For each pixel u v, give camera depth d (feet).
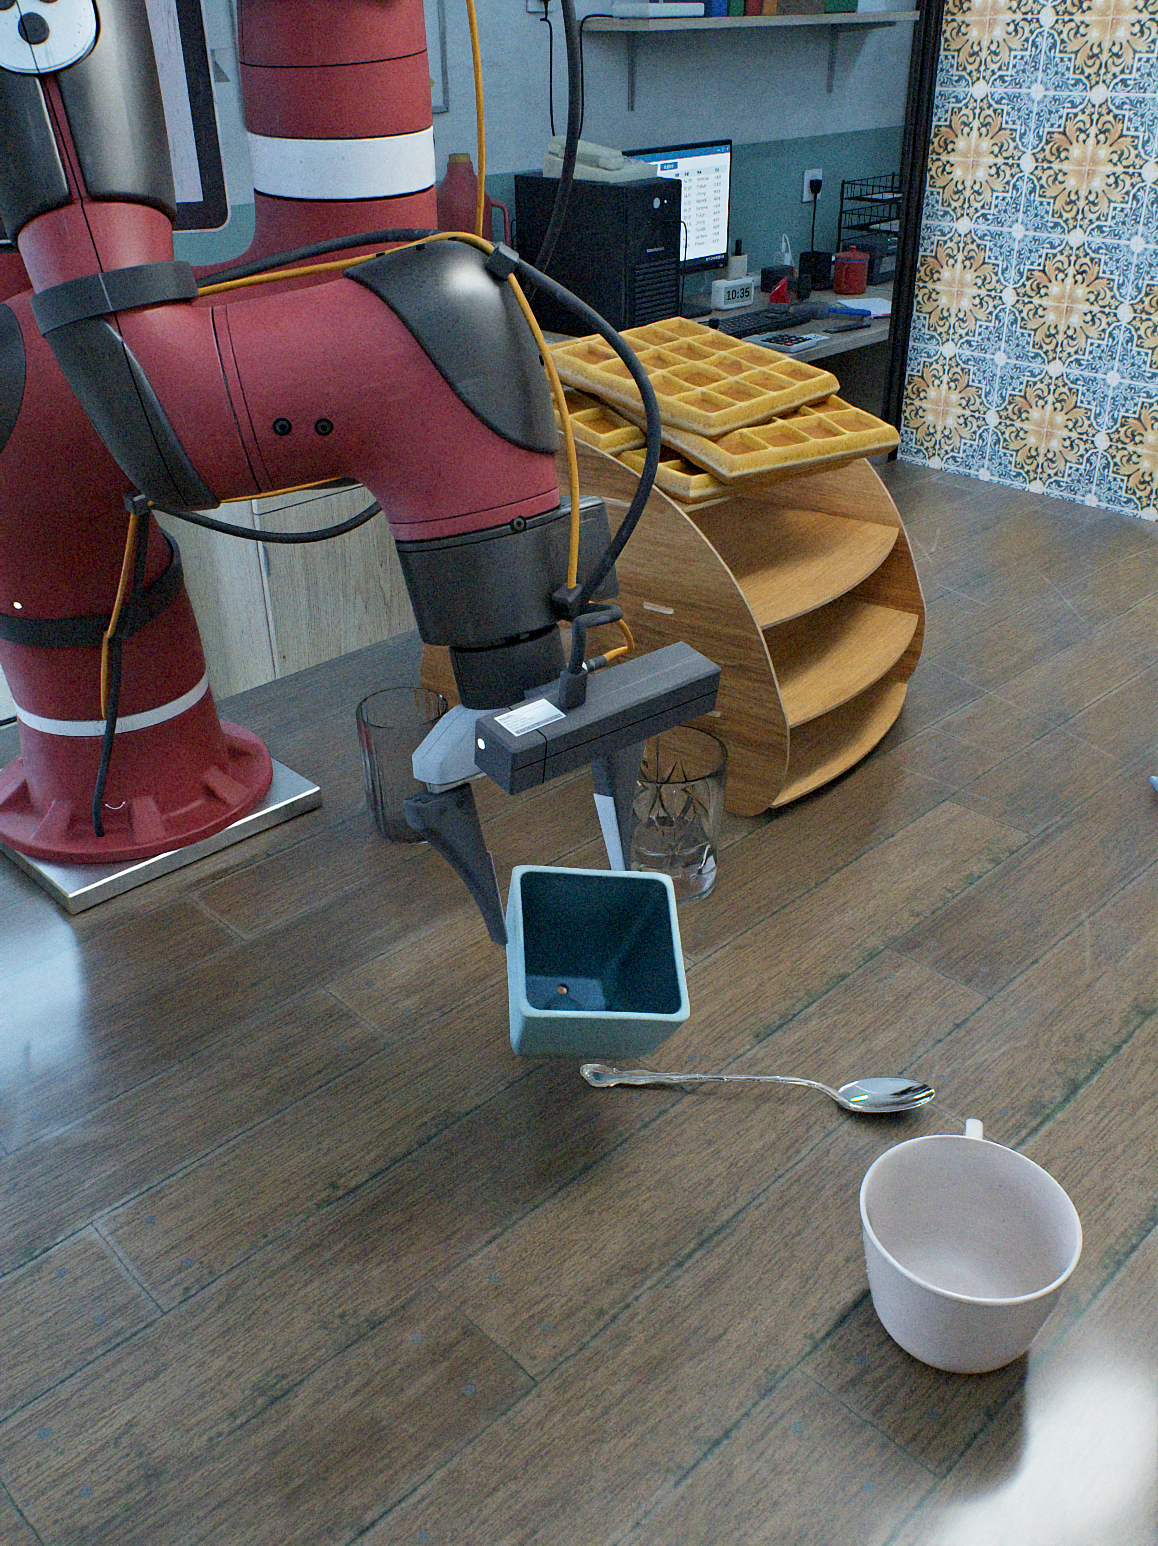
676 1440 1.901
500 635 2.087
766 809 3.370
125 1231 2.239
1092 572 4.708
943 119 5.188
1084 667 4.049
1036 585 4.612
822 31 12.351
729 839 3.252
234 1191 2.311
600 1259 2.176
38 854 3.115
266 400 1.932
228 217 2.760
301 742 3.709
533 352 2.042
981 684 3.960
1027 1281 2.051
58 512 2.680
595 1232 2.224
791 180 12.752
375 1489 1.845
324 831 3.309
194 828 3.163
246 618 8.793
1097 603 4.470
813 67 12.433
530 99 10.354
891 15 11.744
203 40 2.603
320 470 2.035
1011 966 2.814
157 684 3.090
